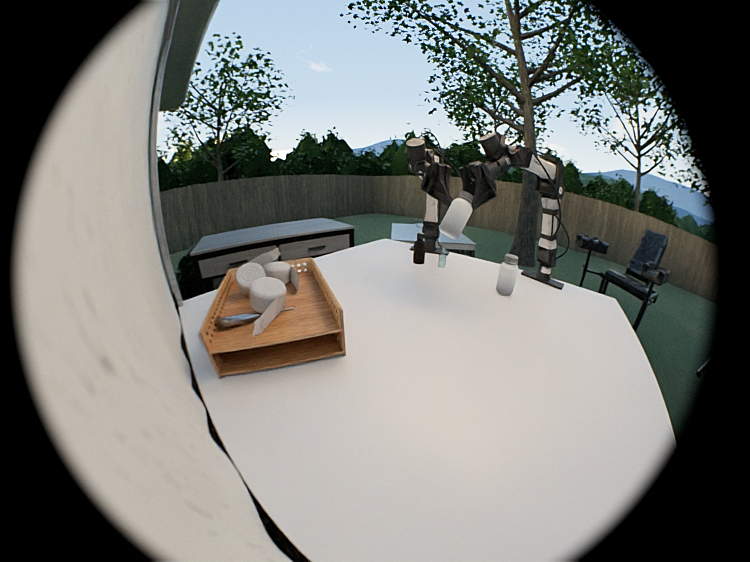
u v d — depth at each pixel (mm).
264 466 203
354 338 476
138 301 162
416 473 204
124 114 122
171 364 208
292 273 570
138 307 159
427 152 642
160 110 1765
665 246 846
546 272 711
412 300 634
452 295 657
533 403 271
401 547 113
